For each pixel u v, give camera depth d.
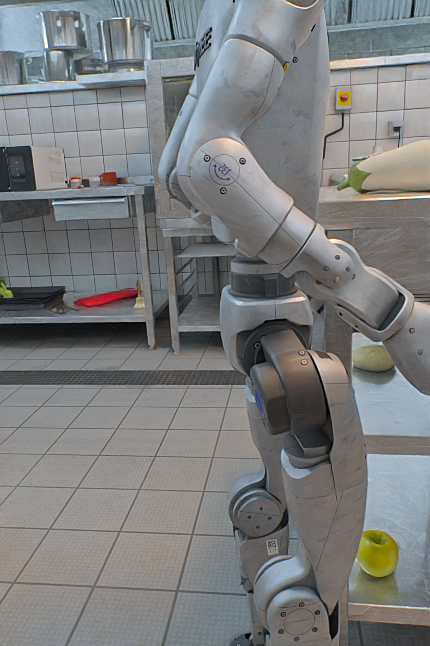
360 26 4.546
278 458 0.906
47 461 1.850
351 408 0.627
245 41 0.483
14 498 1.645
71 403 2.321
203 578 1.279
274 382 0.619
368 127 3.172
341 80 3.122
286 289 0.706
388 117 3.144
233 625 1.144
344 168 3.252
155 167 2.553
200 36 0.639
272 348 0.656
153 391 2.403
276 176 0.608
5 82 3.336
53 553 1.393
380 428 0.856
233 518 0.924
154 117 2.492
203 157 0.485
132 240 3.542
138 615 1.183
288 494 0.686
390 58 3.015
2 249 3.677
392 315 0.553
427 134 3.142
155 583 1.272
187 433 1.996
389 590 0.953
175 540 1.416
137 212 2.773
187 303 3.613
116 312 3.024
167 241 2.710
